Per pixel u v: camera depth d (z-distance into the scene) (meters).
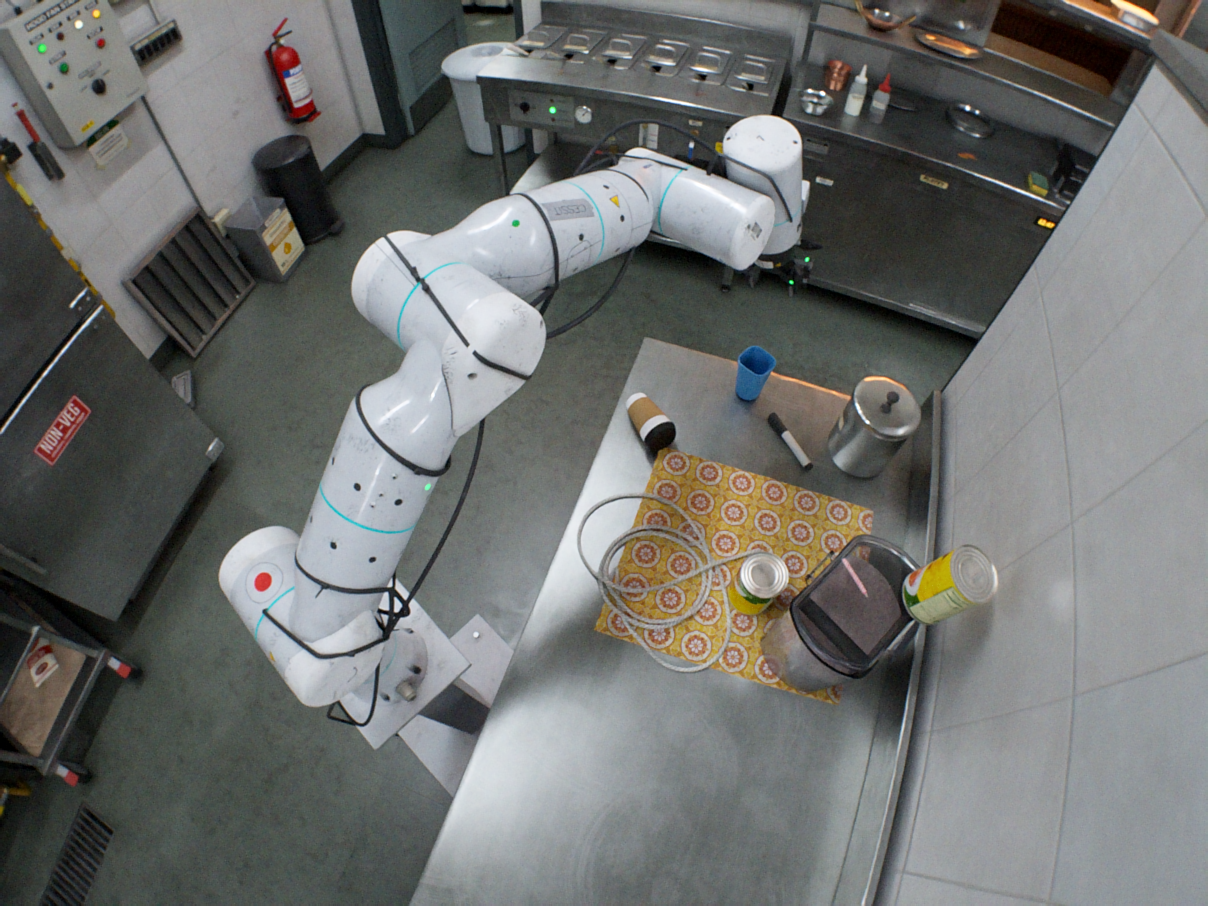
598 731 0.858
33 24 1.140
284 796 1.499
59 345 1.247
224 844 1.406
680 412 1.157
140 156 1.870
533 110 2.049
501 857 0.758
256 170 2.389
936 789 0.632
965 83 1.867
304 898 1.346
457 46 3.382
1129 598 0.418
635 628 0.941
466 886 0.734
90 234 1.784
